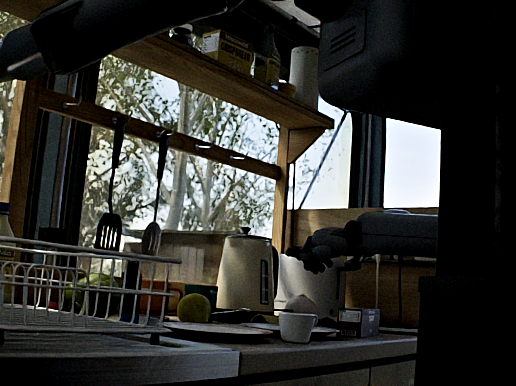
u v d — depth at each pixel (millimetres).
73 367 664
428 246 956
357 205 2701
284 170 2088
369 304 1889
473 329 544
